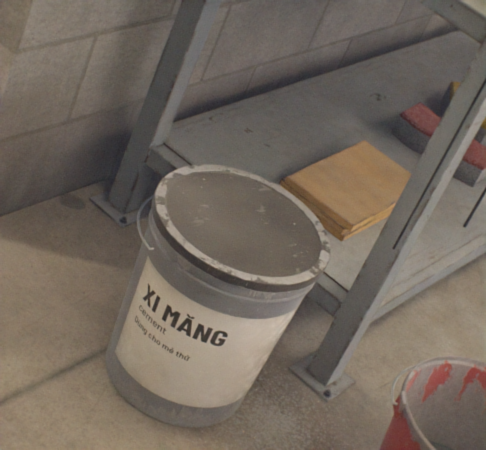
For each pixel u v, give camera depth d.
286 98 2.871
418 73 3.220
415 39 3.532
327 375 2.408
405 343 2.629
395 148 2.870
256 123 2.737
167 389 2.153
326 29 3.063
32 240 2.461
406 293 2.460
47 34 2.227
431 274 2.526
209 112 2.711
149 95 2.482
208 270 1.987
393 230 2.228
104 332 2.328
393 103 3.041
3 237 2.437
